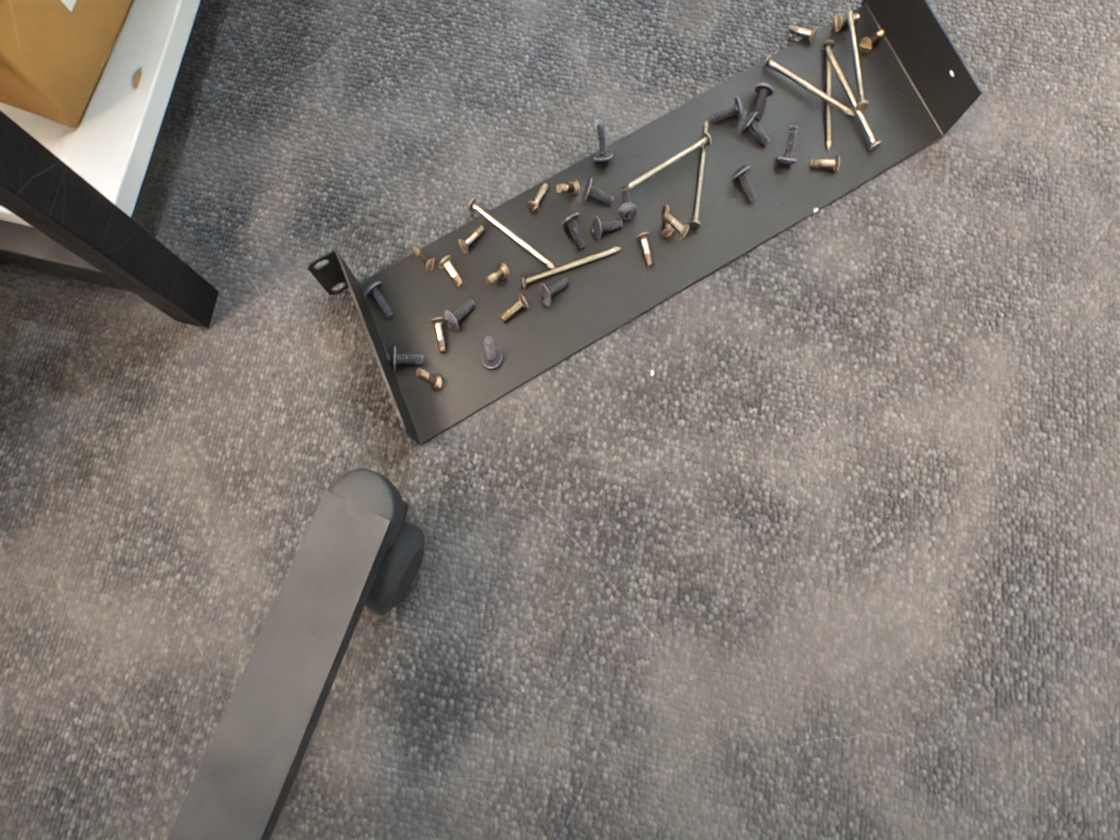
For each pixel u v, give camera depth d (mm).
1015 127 449
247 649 380
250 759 269
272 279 427
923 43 433
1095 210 436
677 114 448
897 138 446
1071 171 442
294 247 431
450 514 396
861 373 413
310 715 276
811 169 441
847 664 378
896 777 365
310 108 453
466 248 419
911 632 381
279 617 288
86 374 414
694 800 363
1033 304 423
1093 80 456
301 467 402
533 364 413
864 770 366
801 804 363
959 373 413
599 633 381
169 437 405
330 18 468
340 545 301
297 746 271
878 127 447
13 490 399
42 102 345
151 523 395
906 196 439
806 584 387
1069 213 436
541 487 399
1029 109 452
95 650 380
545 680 376
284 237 433
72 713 373
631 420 407
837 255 430
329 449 404
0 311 422
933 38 424
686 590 386
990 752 368
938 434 405
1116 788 365
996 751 368
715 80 457
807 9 469
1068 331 419
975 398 410
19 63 325
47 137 365
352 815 362
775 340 418
